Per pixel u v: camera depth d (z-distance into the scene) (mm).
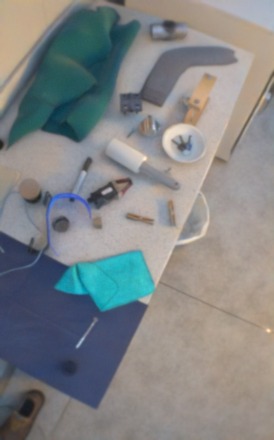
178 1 1184
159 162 1023
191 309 1771
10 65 1004
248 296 1793
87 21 1074
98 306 886
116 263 926
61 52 1061
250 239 1889
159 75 1109
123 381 1655
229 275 1827
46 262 928
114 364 850
